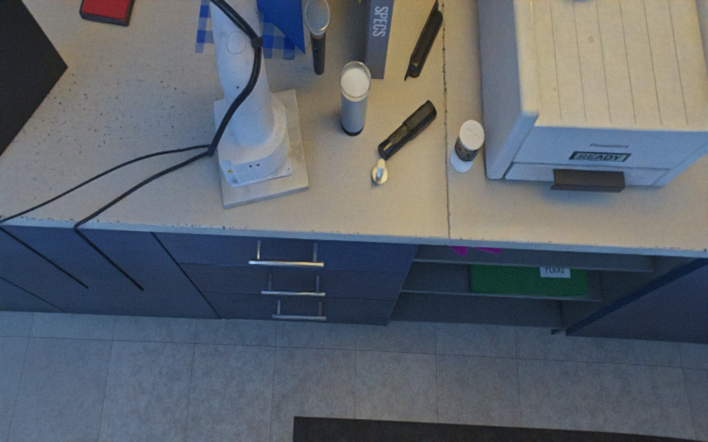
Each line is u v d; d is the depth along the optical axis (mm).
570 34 954
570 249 1082
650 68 937
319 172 1092
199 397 1855
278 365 1889
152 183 1079
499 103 1005
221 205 1069
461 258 1318
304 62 1162
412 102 1139
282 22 1147
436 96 1144
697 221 1076
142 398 1852
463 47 1178
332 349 1907
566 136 930
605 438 1837
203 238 1147
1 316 1921
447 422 1846
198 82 1144
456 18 1199
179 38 1172
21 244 1226
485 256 1321
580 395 1879
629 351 1924
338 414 1847
